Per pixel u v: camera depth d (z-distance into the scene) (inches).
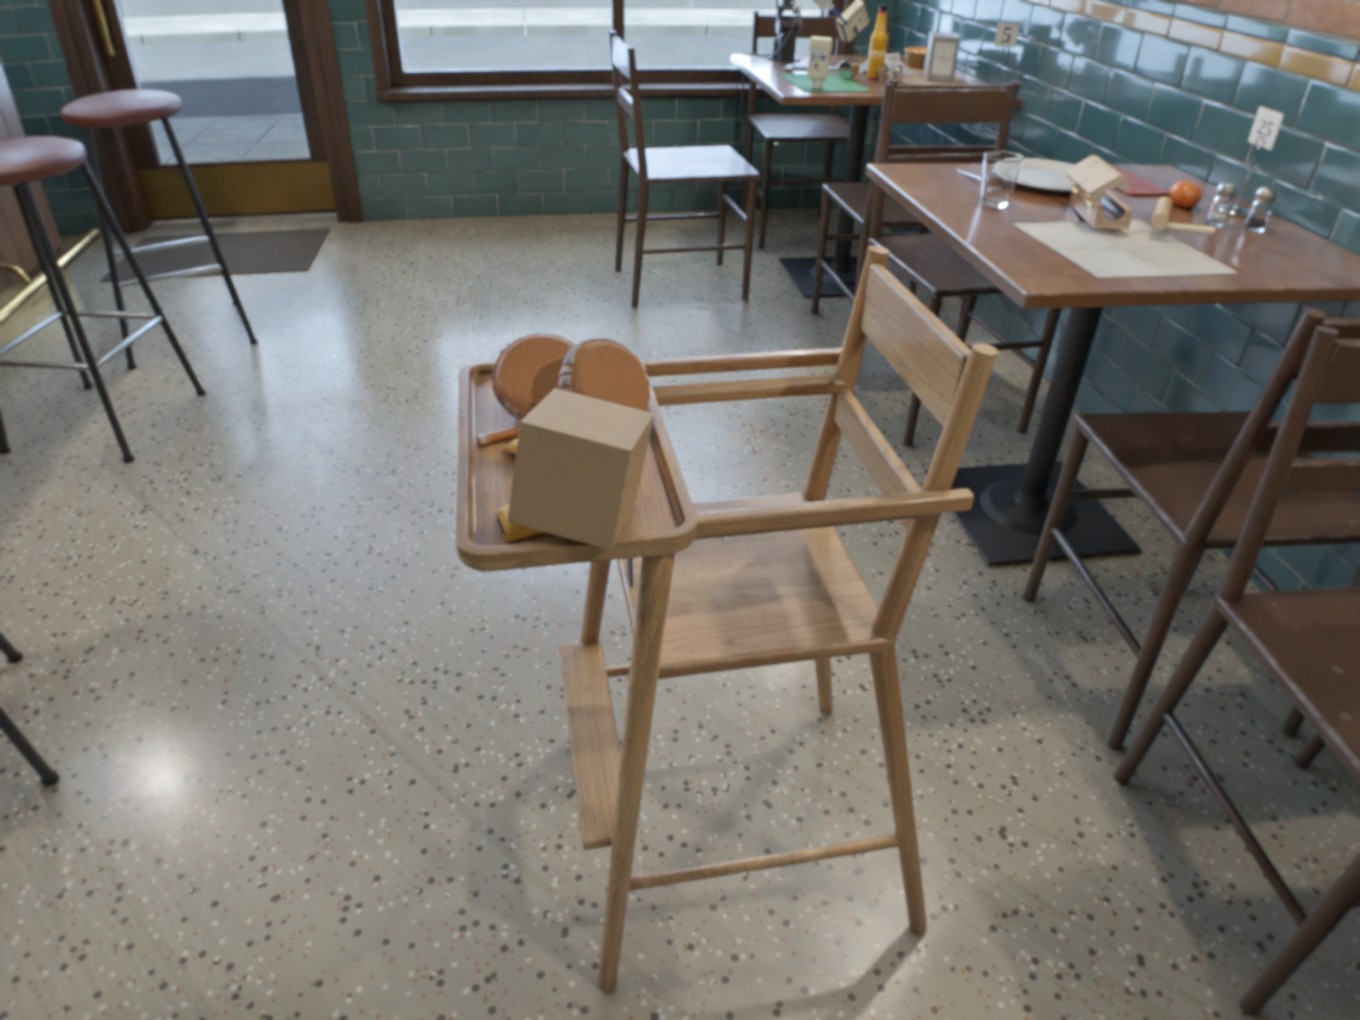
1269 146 69.07
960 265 92.81
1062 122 103.34
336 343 115.80
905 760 45.27
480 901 53.50
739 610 42.57
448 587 77.01
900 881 55.20
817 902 53.96
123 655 69.27
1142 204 73.89
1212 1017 48.23
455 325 120.94
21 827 56.26
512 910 53.09
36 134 139.28
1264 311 75.80
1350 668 45.55
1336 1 65.41
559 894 54.03
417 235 150.58
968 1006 48.85
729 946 51.58
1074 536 84.22
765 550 46.37
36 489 87.53
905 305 38.85
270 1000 48.13
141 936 50.75
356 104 144.88
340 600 75.29
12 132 115.80
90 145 97.11
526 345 40.44
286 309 124.54
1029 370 113.89
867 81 116.40
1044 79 106.11
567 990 49.25
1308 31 68.40
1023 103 111.27
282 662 69.23
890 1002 49.02
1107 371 98.98
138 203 148.94
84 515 84.17
